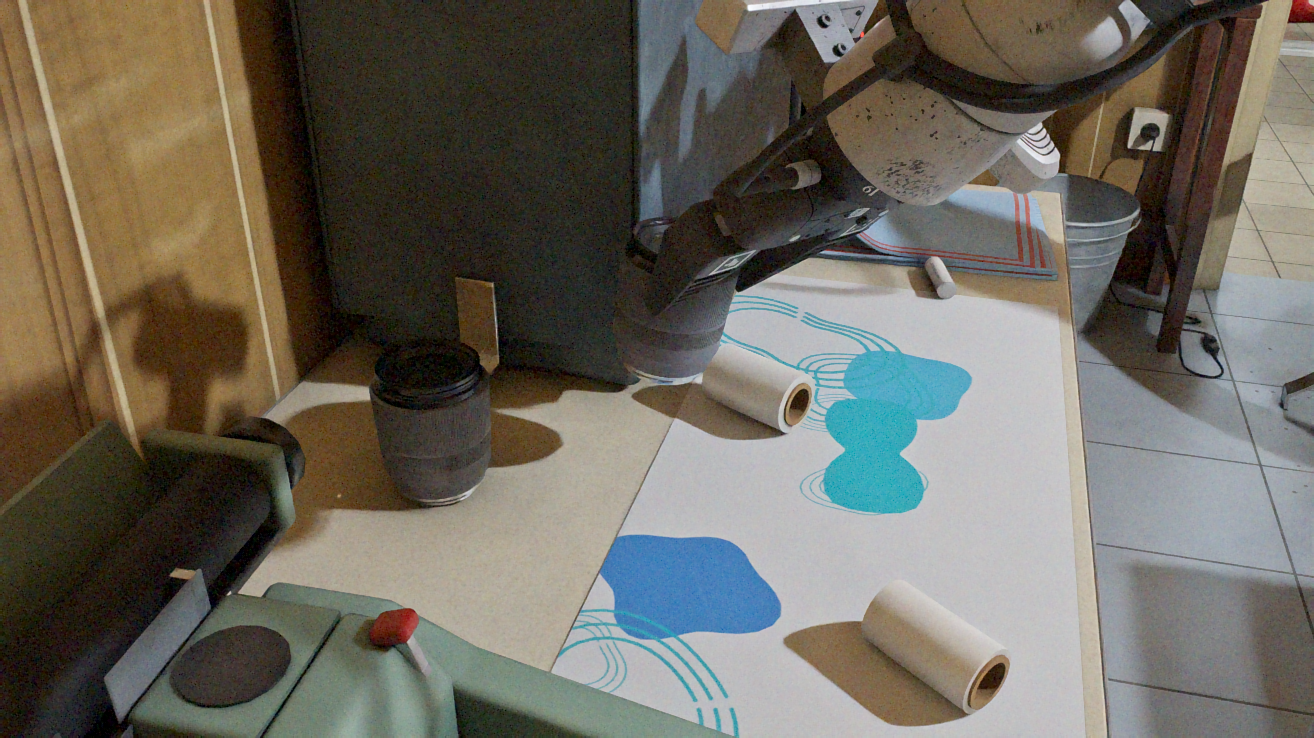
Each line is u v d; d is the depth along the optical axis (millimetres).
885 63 429
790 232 501
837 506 637
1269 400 2167
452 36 641
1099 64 408
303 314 753
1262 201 3072
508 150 665
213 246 650
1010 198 1028
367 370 770
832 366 774
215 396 671
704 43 736
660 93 660
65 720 372
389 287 737
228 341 676
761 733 494
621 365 733
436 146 678
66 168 532
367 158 696
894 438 697
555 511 634
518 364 758
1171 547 1780
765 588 577
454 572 588
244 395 700
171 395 631
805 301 860
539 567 592
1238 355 2321
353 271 740
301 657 405
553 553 602
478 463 631
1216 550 1773
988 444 691
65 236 537
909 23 425
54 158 524
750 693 514
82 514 459
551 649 540
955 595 572
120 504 476
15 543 429
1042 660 532
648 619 557
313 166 711
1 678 369
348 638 415
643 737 439
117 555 425
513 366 763
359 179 705
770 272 613
